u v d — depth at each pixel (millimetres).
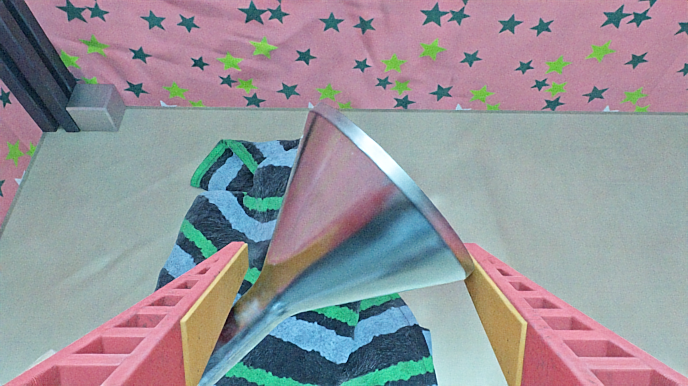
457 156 510
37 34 452
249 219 434
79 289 431
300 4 435
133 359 81
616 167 503
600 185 491
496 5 433
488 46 471
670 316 419
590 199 482
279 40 468
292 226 128
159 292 111
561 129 530
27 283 434
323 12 441
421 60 486
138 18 449
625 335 410
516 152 513
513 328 102
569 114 541
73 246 453
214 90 525
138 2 435
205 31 460
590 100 530
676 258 448
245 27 456
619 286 434
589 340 89
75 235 459
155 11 443
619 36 459
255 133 526
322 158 122
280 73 503
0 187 463
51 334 409
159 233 461
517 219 470
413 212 112
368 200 115
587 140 522
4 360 398
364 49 476
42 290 430
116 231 462
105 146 516
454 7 435
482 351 403
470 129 529
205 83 516
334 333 383
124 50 481
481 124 533
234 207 441
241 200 446
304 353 386
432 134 526
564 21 446
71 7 440
